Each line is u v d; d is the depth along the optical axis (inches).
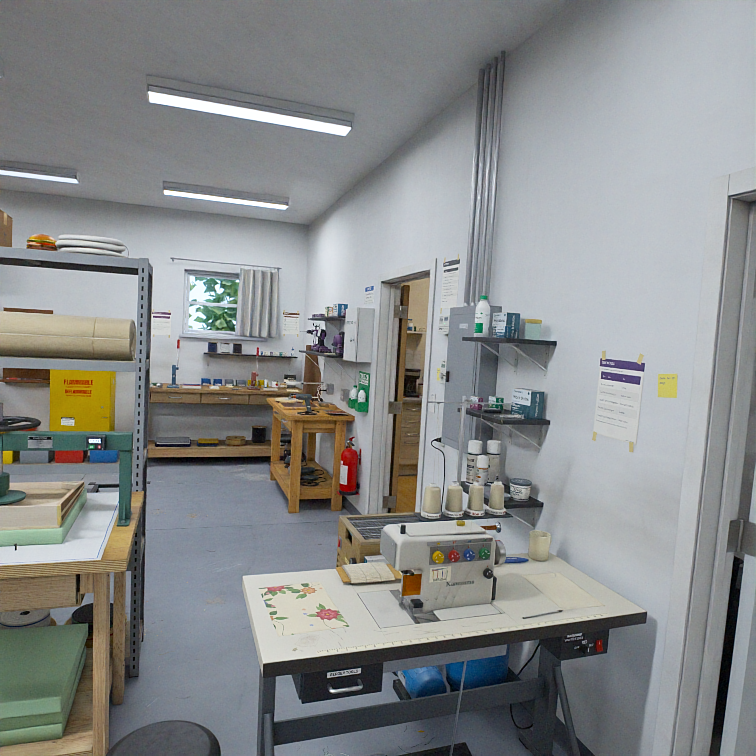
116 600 88.09
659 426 70.25
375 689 57.47
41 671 74.08
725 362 63.13
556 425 89.91
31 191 240.80
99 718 68.48
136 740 59.83
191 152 177.27
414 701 74.67
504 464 104.10
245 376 279.00
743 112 60.33
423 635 60.00
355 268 201.10
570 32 89.16
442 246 132.60
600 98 82.17
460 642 59.97
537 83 97.56
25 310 244.82
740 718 65.77
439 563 65.16
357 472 191.01
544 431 92.87
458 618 64.27
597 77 82.88
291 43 107.43
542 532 85.43
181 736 60.91
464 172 123.00
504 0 89.98
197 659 103.63
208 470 246.68
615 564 76.56
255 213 262.76
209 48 110.89
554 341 90.29
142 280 91.99
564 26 90.66
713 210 63.13
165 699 91.61
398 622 62.53
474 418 107.37
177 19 100.83
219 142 166.53
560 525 88.09
